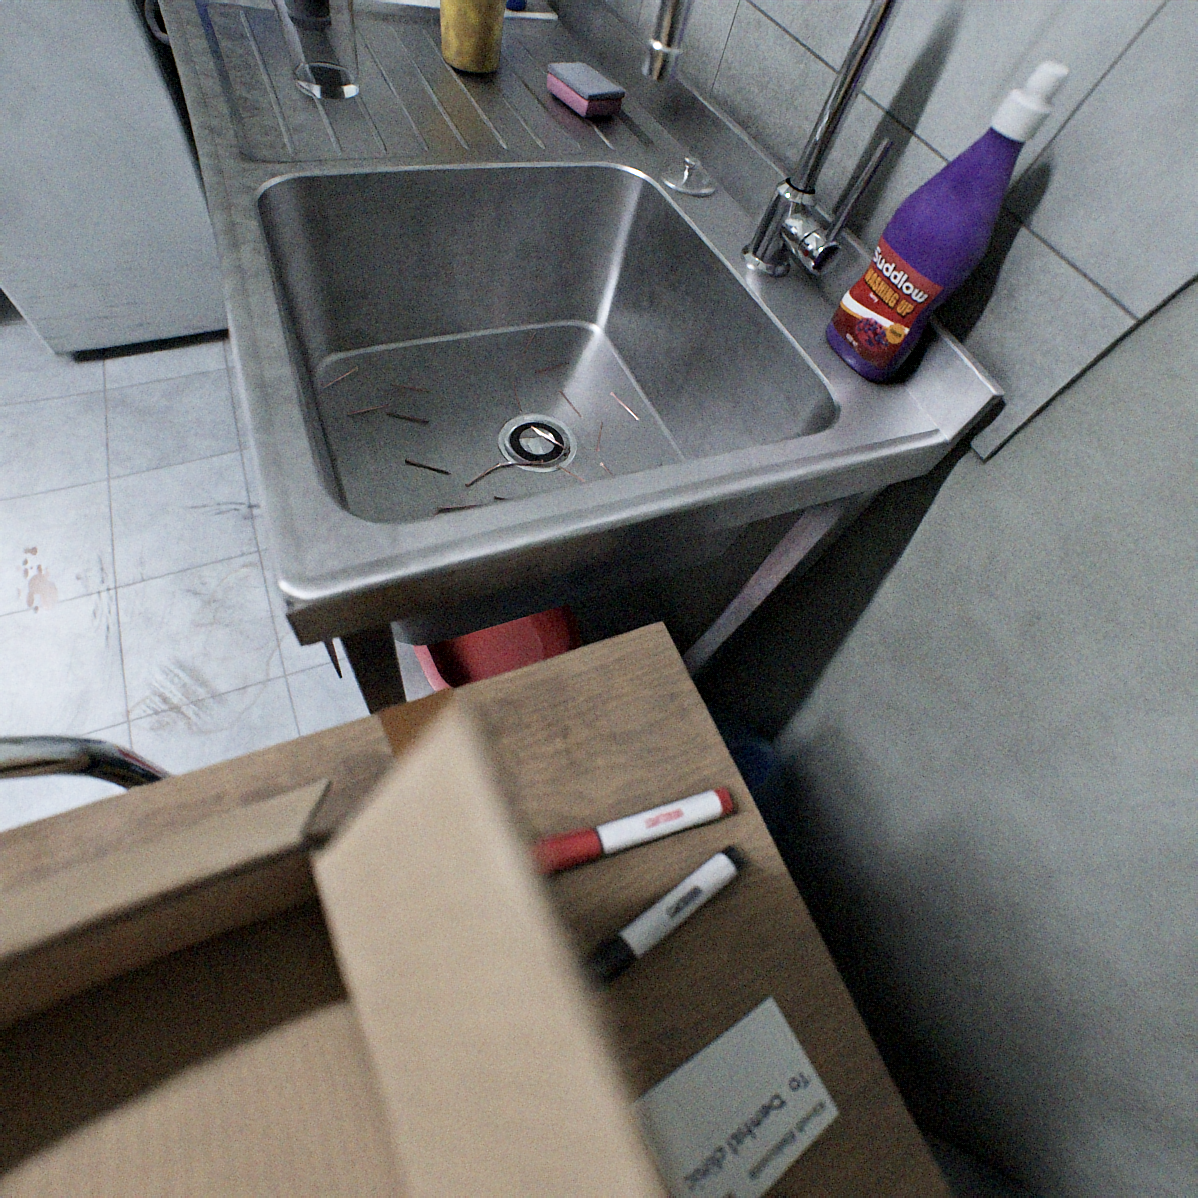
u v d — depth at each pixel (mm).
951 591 568
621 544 406
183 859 190
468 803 96
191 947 284
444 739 100
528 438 678
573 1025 78
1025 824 547
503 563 363
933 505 561
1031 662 505
